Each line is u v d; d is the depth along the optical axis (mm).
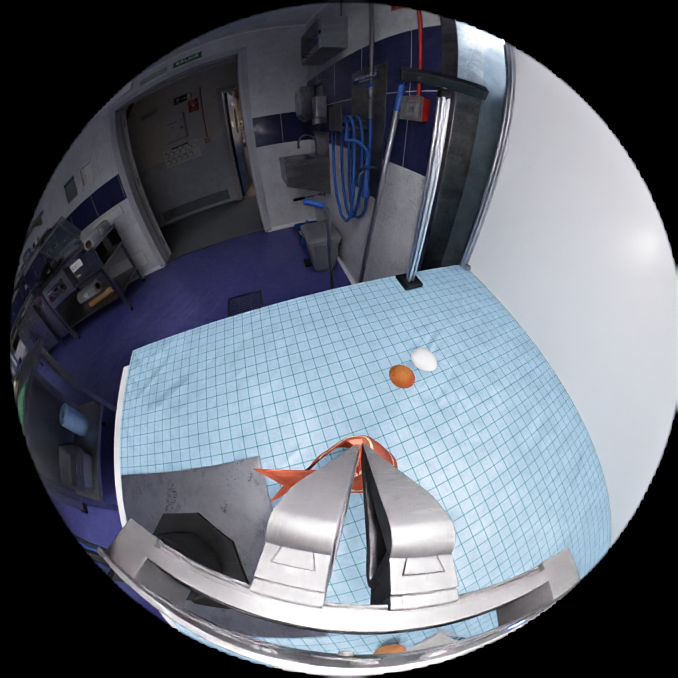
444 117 266
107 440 912
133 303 1741
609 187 146
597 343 300
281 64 933
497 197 461
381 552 65
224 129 2170
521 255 463
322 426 390
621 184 107
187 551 176
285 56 858
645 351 162
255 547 246
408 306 569
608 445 251
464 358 474
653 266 104
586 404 339
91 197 973
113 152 804
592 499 216
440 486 319
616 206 153
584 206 236
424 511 55
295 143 1704
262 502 296
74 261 958
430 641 103
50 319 1013
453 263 902
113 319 1614
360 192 1050
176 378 438
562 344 404
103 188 1021
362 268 1136
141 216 1542
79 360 1283
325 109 1085
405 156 680
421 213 454
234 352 484
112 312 1681
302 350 489
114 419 1018
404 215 854
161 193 2474
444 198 624
